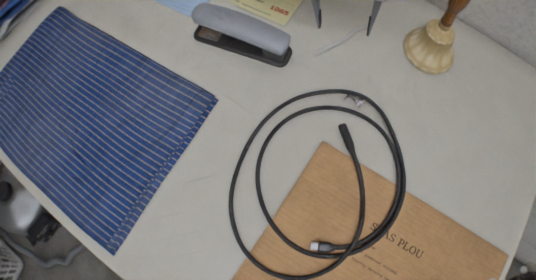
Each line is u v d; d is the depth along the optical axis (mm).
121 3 546
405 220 414
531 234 952
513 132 449
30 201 1099
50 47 514
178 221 428
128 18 534
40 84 496
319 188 431
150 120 466
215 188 440
